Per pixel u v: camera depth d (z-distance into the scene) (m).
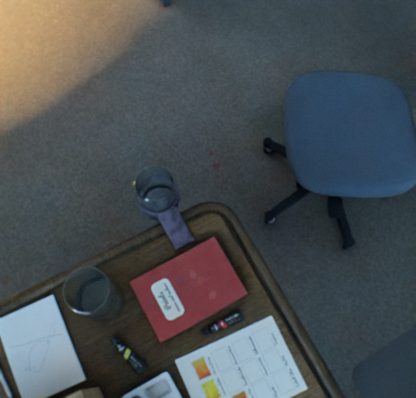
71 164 1.781
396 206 1.732
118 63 1.979
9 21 2.084
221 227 0.889
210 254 0.852
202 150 1.813
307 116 1.316
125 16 2.092
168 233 0.878
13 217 1.690
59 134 1.834
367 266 1.637
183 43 2.028
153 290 0.824
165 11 2.106
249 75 1.961
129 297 0.833
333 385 0.784
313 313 1.569
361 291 1.601
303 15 2.111
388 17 2.124
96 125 1.852
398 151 1.277
